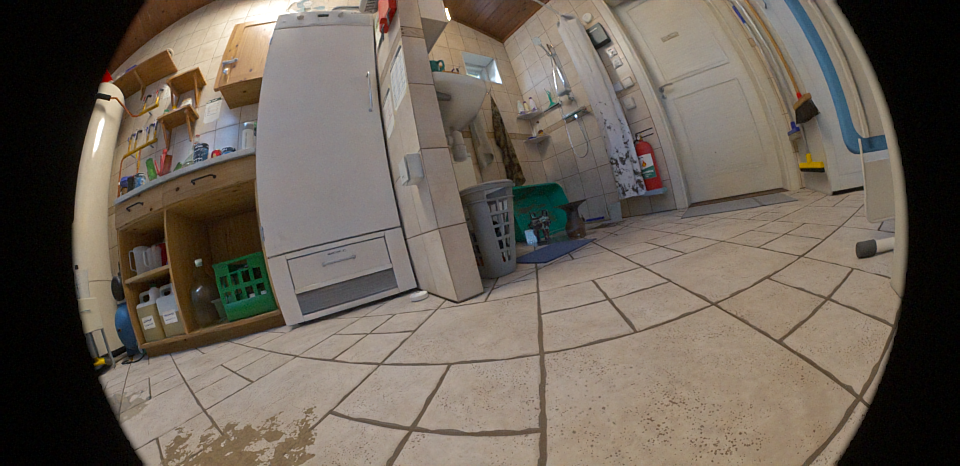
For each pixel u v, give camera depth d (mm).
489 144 1998
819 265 163
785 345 120
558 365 299
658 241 797
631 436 144
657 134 1478
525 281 790
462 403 260
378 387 317
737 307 240
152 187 341
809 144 447
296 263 749
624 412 176
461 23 2096
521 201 2236
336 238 851
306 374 363
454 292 721
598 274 650
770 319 171
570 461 141
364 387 318
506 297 672
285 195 739
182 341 422
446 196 731
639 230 1132
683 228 864
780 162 801
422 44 724
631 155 1543
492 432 203
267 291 749
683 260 522
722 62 949
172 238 462
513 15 2016
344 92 889
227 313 611
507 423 211
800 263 213
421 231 841
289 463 130
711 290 325
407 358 412
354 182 910
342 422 226
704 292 331
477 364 353
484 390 281
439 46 1917
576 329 386
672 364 212
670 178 1488
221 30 663
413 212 870
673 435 122
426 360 395
